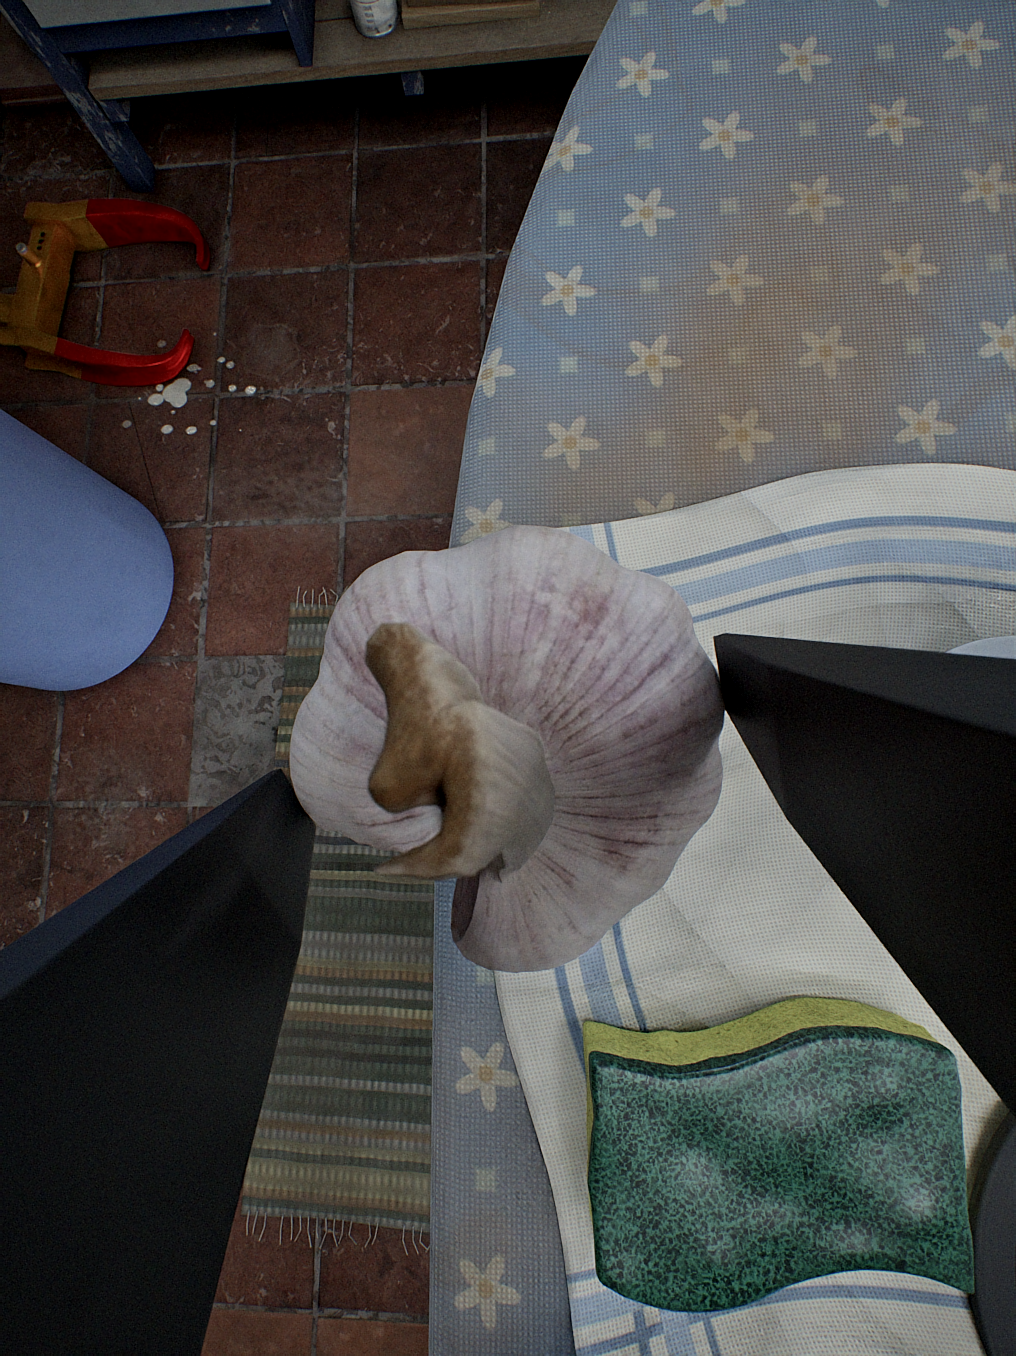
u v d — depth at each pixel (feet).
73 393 4.133
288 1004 3.470
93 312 4.208
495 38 3.466
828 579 0.686
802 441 0.712
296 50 3.458
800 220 0.750
